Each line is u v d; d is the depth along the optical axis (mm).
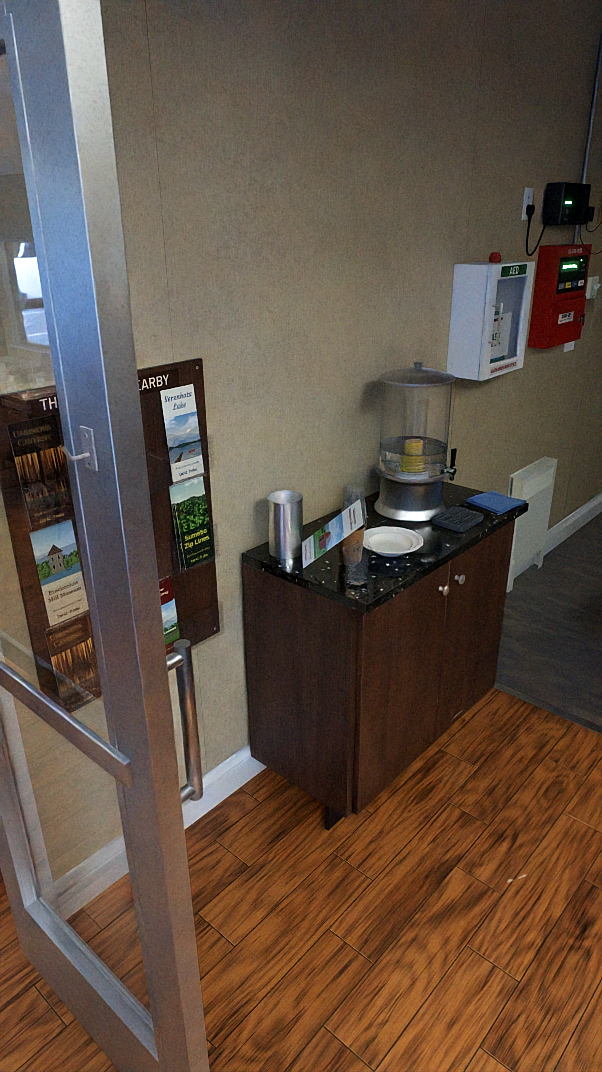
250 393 1955
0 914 1961
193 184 1636
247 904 1987
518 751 2549
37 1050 1638
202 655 2098
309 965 1824
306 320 2045
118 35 1410
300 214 1914
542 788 2383
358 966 1820
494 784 2402
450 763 2495
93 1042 1654
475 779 2424
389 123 2083
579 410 3861
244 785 2404
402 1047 1641
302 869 2093
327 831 2222
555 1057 1619
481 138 2460
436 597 2151
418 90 2141
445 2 2124
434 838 2195
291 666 2085
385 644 1989
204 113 1607
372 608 1824
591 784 2399
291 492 2058
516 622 3356
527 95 2608
